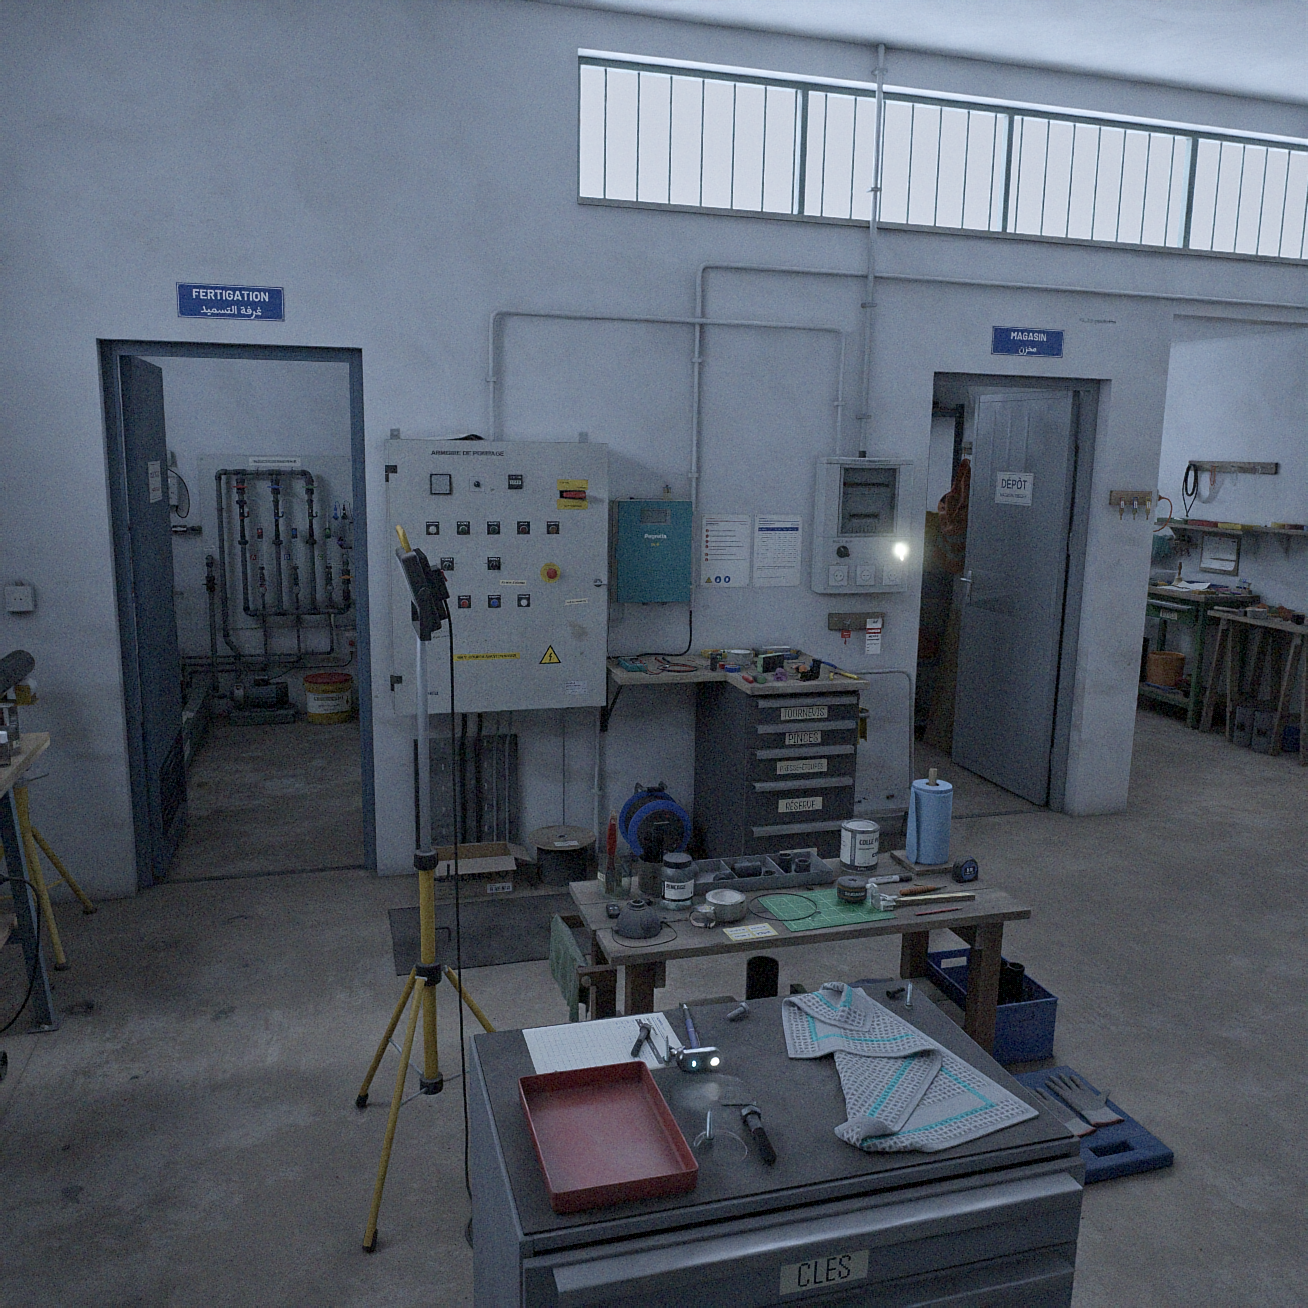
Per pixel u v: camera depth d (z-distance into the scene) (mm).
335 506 6941
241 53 3830
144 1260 2352
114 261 3838
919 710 6927
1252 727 6718
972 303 4760
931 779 3241
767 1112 1422
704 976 3693
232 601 6925
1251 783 5992
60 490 3921
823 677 4268
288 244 3982
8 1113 2855
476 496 4070
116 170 3790
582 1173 1290
